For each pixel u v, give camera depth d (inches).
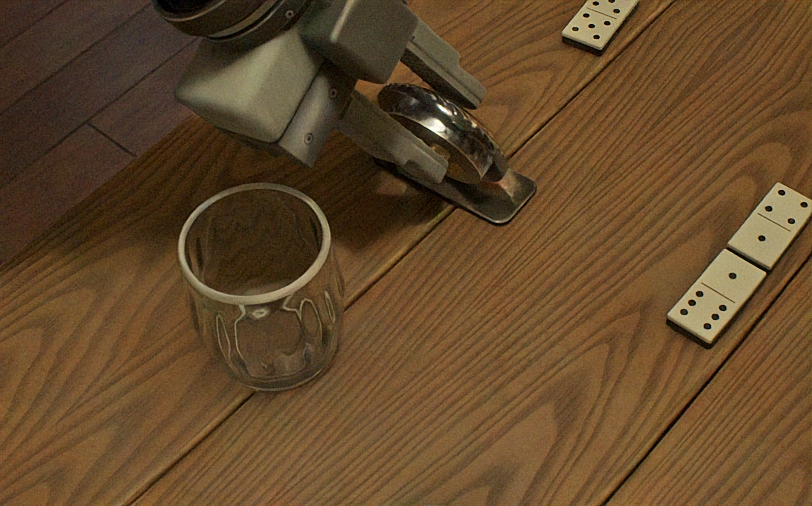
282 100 20.37
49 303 24.77
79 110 85.92
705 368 21.99
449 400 22.29
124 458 22.31
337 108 21.11
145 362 23.60
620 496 20.63
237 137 21.75
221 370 23.29
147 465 22.17
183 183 26.38
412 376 22.71
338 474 21.61
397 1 20.27
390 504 21.12
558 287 23.55
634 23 27.85
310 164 21.01
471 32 28.25
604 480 20.87
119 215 26.02
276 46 20.12
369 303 23.86
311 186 25.90
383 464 21.63
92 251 25.49
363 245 24.76
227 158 26.68
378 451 21.81
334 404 22.53
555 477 21.04
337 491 21.40
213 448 22.24
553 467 21.16
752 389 21.58
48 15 92.86
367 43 20.07
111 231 25.77
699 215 24.20
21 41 91.36
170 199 26.14
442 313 23.51
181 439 22.43
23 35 91.76
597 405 21.82
